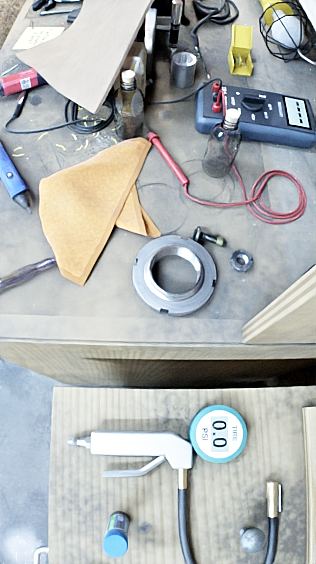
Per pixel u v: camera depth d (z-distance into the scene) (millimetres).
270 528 392
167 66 544
